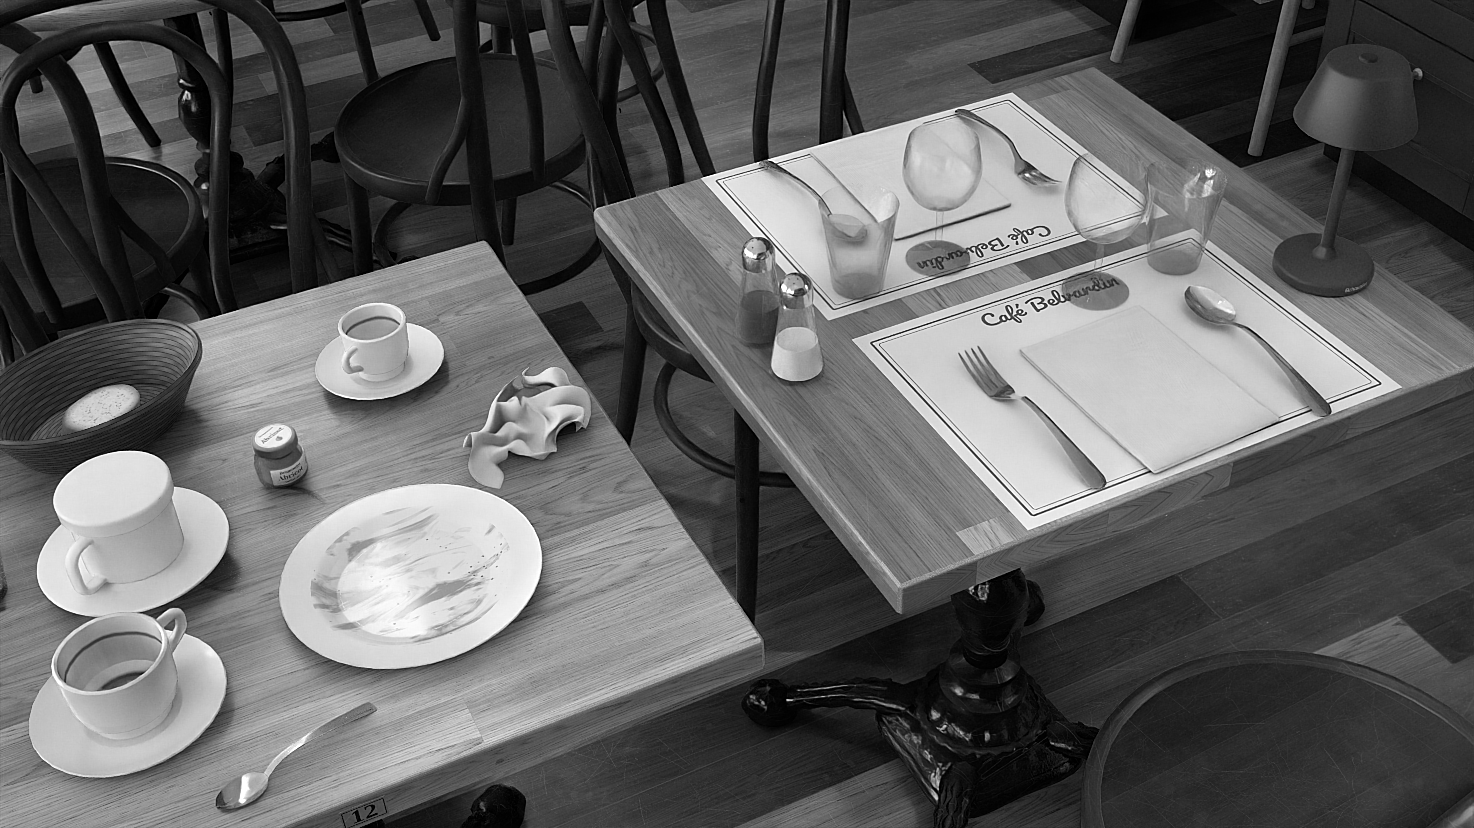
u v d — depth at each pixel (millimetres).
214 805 1199
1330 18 3047
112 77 3343
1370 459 2572
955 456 1465
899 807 2096
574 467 1472
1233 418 1484
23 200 2077
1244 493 2523
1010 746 2028
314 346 1624
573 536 1403
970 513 1408
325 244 2070
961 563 1365
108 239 2139
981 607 1921
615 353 2849
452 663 1297
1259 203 1763
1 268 1938
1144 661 2270
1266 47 3620
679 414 2716
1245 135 3336
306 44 3791
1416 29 2876
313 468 1483
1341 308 1614
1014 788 2036
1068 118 1915
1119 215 1754
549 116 2569
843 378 1557
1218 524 2472
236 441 1516
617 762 2167
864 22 3779
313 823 1194
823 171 1842
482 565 1370
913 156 1852
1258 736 1591
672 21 3817
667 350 2113
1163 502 1440
